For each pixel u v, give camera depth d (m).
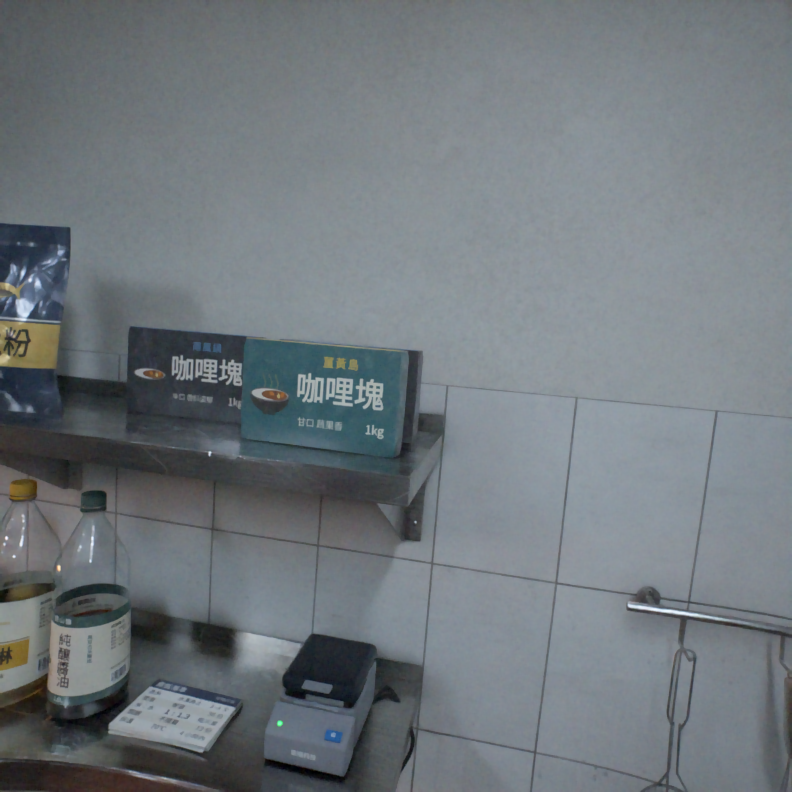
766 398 0.793
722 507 0.818
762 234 0.777
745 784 0.846
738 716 0.838
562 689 0.888
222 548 0.989
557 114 0.817
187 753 0.734
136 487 1.014
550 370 0.850
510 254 0.848
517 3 0.815
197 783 0.690
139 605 1.035
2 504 1.079
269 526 0.967
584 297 0.832
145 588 1.029
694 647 0.842
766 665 0.824
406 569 0.924
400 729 0.813
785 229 0.770
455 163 0.853
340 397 0.689
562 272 0.835
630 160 0.803
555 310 0.842
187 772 0.705
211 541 0.992
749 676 0.830
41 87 0.983
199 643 0.992
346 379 0.685
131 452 0.665
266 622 0.984
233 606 0.995
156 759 0.723
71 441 0.681
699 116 0.780
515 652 0.899
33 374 0.780
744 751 0.842
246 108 0.912
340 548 0.944
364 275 0.896
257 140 0.912
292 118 0.898
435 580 0.915
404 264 0.881
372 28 0.860
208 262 0.948
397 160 0.870
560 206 0.828
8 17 0.981
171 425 0.782
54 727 0.773
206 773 0.705
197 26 0.917
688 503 0.827
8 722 0.787
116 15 0.943
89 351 1.010
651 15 0.782
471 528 0.896
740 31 0.764
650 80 0.788
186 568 1.007
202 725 0.774
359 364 0.680
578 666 0.880
